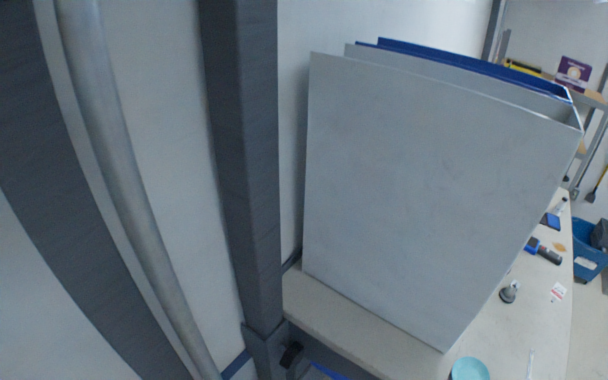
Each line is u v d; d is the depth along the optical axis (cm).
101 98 9.9
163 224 25.5
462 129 22.8
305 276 46.8
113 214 21.0
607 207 207.6
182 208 26.6
